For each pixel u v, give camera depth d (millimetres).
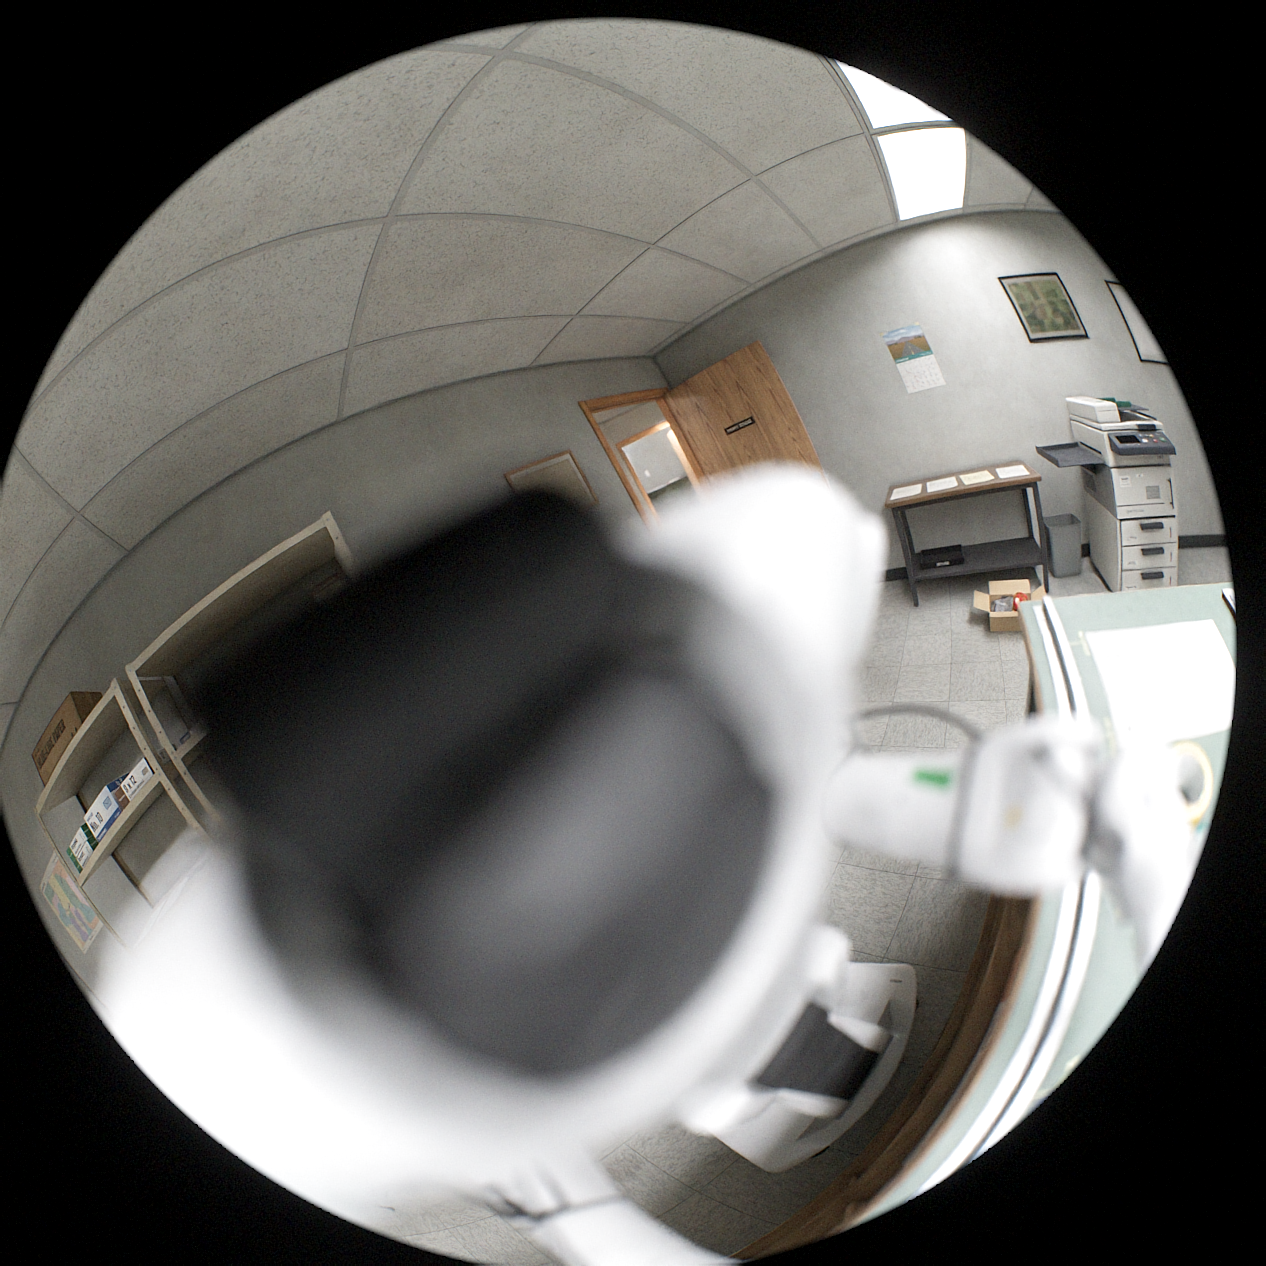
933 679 1531
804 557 107
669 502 6428
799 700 98
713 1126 113
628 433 4534
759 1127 281
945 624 1775
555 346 1875
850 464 2290
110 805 413
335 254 474
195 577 971
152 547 802
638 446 6981
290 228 277
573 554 70
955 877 144
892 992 424
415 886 50
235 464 1007
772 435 2429
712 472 2951
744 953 103
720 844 101
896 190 480
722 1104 125
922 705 1456
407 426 1582
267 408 891
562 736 69
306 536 972
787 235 1123
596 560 74
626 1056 60
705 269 1448
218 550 1040
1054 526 1257
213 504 1004
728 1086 120
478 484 74
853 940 822
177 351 322
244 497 1104
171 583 887
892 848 214
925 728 1343
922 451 1847
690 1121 118
